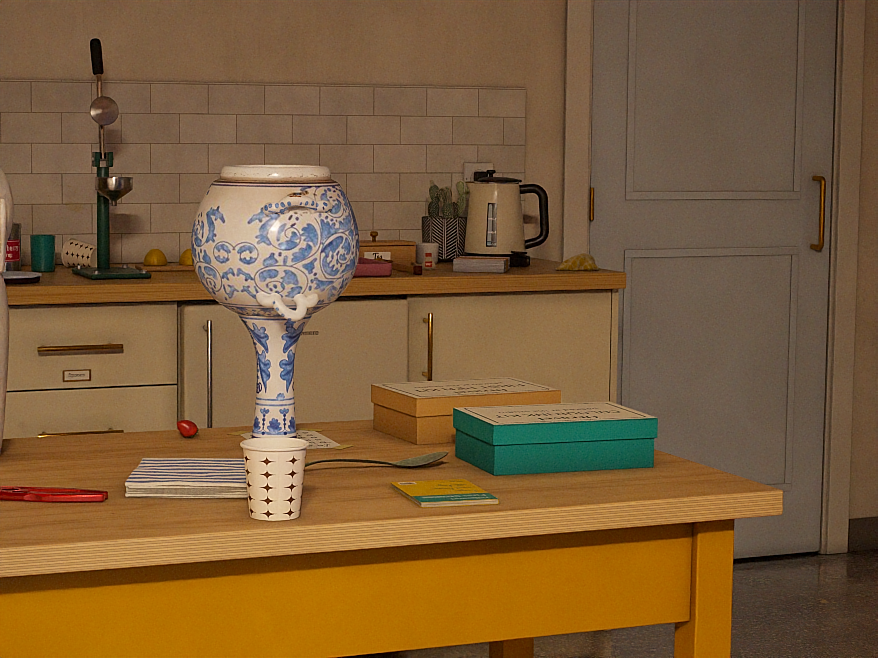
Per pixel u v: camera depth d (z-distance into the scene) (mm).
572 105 5408
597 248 5504
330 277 2459
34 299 4295
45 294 4304
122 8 4908
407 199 5253
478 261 4804
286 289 2438
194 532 2024
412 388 2661
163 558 2006
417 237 5275
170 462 2332
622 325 5561
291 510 2092
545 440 2378
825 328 5830
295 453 2081
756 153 5675
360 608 2154
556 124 5411
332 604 2140
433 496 2200
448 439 2599
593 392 4906
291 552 2060
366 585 2154
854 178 5794
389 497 2223
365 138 5188
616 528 2211
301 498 2211
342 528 2080
